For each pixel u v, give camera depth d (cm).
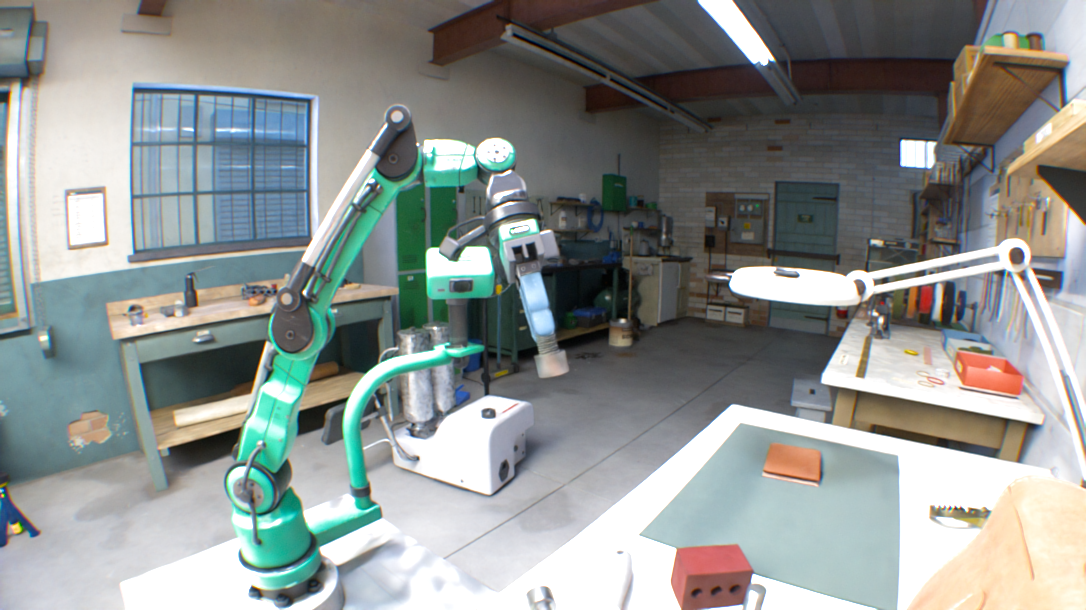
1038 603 11.0
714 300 688.6
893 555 50.4
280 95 278.7
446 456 221.3
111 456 219.2
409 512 201.9
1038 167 50.4
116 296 214.0
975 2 134.6
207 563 60.6
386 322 297.2
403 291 333.3
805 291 57.4
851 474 72.6
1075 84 54.9
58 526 147.9
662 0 293.7
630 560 50.6
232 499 47.4
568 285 563.2
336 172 318.1
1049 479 17.4
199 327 204.1
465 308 72.5
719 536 58.9
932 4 215.9
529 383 388.4
